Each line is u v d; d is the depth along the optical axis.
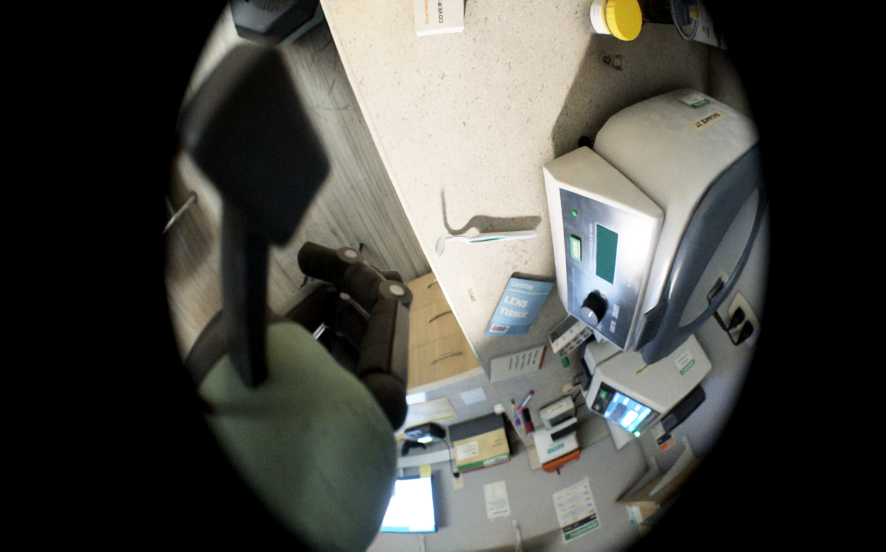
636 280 0.239
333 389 0.051
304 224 1.272
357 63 0.226
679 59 0.257
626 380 0.454
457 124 0.281
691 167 0.164
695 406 0.370
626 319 0.283
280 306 0.092
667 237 0.187
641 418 0.438
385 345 0.079
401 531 0.914
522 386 0.670
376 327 0.087
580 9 0.224
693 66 0.261
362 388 0.058
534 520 0.881
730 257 0.194
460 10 0.194
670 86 0.281
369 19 0.205
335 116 1.030
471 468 1.053
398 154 0.287
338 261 0.115
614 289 0.278
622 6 0.170
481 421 1.182
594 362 0.518
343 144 1.106
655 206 0.190
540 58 0.253
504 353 0.548
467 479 1.151
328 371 0.055
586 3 0.216
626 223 0.217
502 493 1.041
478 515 0.983
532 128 0.297
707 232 0.150
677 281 0.184
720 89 0.252
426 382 1.030
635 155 0.227
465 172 0.314
